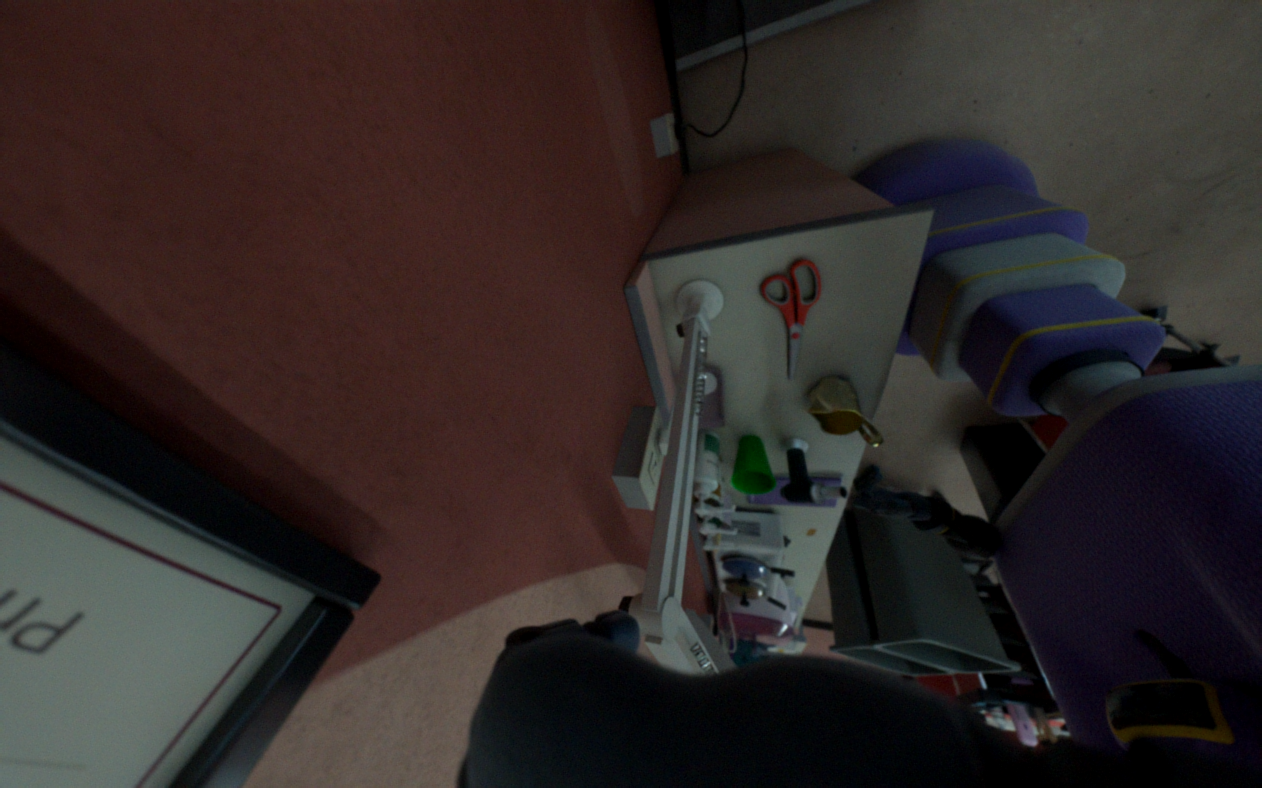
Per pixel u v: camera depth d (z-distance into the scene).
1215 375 0.242
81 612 0.059
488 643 0.181
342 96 0.119
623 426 0.403
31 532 0.054
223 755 0.071
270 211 0.099
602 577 0.329
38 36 0.057
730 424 0.662
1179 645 0.238
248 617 0.085
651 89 0.651
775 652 1.550
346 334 0.122
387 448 0.135
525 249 0.231
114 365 0.070
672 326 0.544
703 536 0.946
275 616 0.090
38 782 0.050
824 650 3.388
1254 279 0.765
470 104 0.183
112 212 0.069
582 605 0.288
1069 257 0.512
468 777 0.057
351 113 0.123
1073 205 0.821
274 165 0.100
